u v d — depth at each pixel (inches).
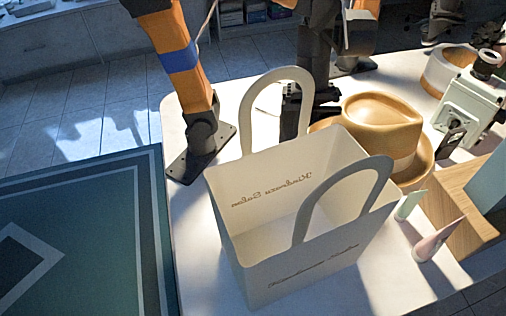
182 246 21.00
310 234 21.29
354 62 32.68
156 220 55.06
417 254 19.06
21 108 79.50
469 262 19.24
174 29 16.81
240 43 96.54
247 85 33.06
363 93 24.90
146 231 53.64
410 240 20.63
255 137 27.78
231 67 87.53
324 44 17.50
